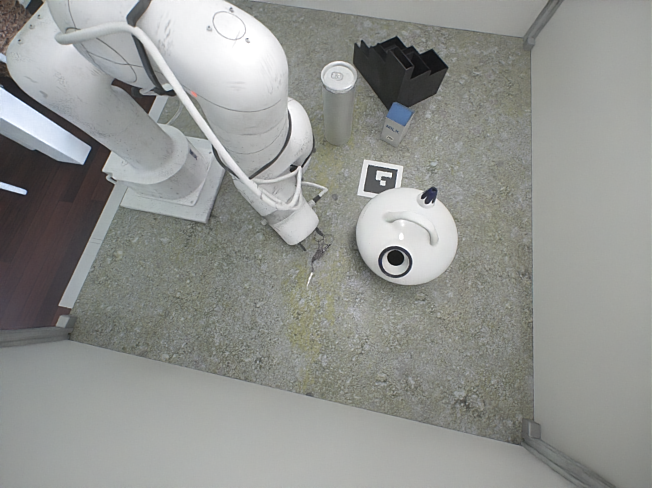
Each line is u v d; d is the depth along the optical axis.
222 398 0.360
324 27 0.670
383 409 0.434
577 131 0.451
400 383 0.444
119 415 0.269
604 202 0.378
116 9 0.166
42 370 0.331
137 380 0.361
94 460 0.202
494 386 0.442
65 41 0.175
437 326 0.469
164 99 0.616
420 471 0.283
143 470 0.203
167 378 0.389
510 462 0.350
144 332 0.471
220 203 0.538
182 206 0.525
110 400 0.294
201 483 0.202
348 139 0.567
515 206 0.530
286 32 0.666
